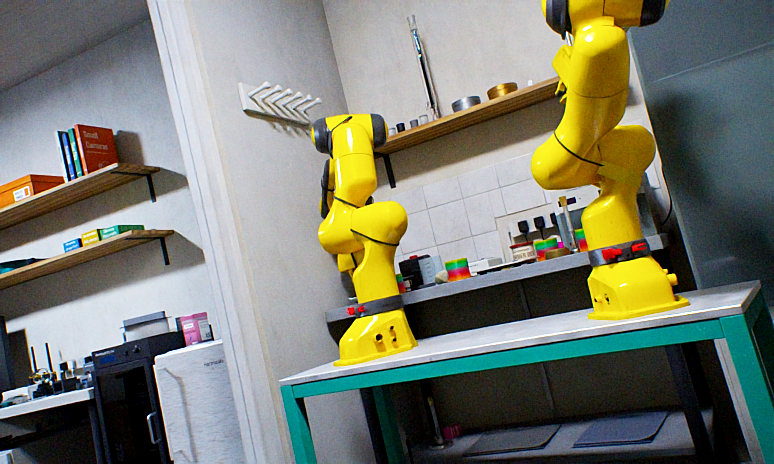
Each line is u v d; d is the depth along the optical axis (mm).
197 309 3135
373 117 1856
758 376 1087
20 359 3677
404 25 2632
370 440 2269
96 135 3215
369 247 1656
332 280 2309
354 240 1686
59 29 3154
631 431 1982
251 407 1855
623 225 1336
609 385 2320
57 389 2853
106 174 3078
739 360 1099
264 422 1851
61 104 3499
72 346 3504
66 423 3295
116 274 3360
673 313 1166
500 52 2463
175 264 3189
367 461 2221
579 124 1289
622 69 1201
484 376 2518
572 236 1953
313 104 2361
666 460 2248
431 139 2582
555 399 2402
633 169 1351
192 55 1950
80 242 3187
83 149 3130
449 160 2560
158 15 1987
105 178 3141
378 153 2595
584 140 1304
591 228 1365
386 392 1932
